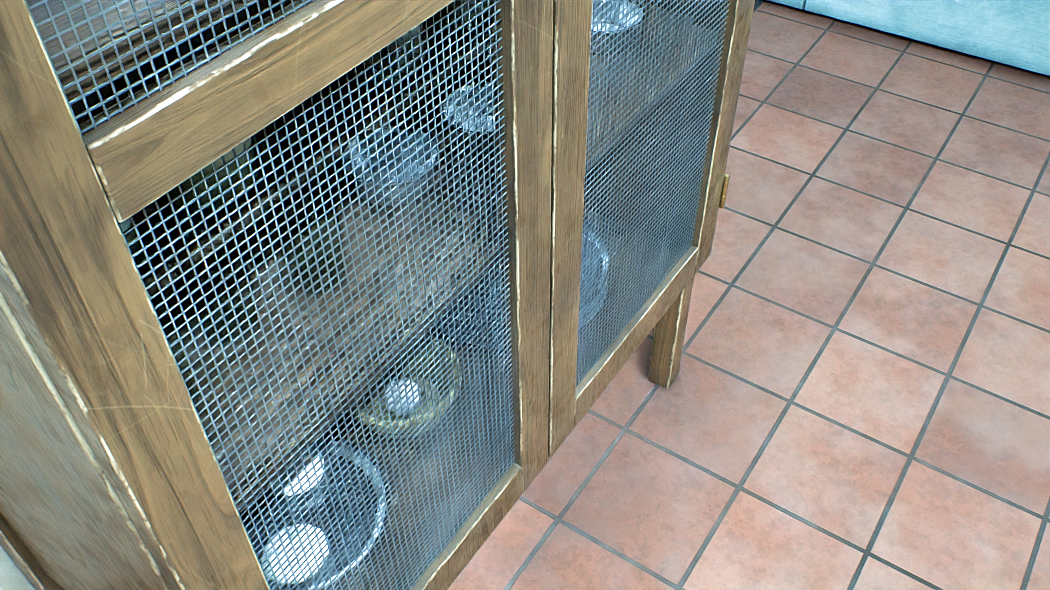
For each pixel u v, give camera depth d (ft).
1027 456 4.789
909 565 4.360
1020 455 4.794
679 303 4.656
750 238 6.013
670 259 4.090
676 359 5.016
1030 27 7.127
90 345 1.493
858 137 6.790
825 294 5.642
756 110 7.051
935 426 4.931
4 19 1.170
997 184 6.384
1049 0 6.941
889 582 4.300
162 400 1.683
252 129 1.606
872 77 7.362
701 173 3.974
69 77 1.364
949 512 4.560
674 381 5.169
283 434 2.257
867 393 5.094
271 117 1.633
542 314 3.022
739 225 6.105
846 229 6.066
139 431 1.664
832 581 4.307
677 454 4.820
